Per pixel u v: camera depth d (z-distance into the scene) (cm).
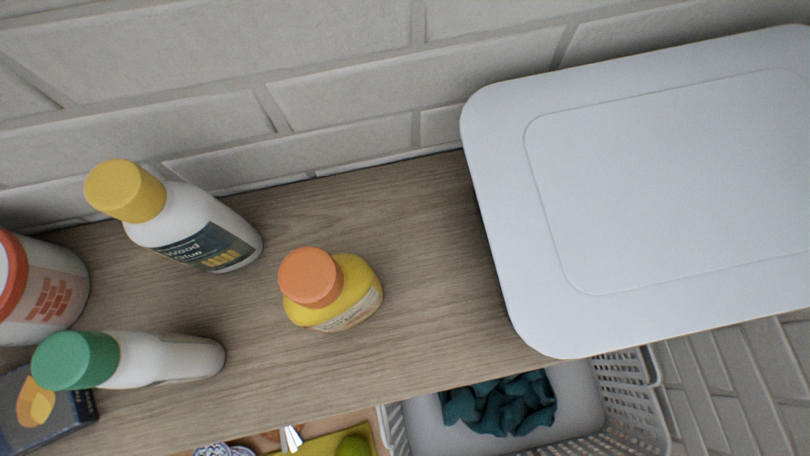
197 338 35.2
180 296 40.2
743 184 28.8
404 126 38.2
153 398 38.0
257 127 33.4
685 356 81.8
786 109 30.2
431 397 113.9
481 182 29.1
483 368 38.4
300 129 34.8
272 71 28.0
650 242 27.8
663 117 30.1
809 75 31.0
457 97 35.3
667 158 29.3
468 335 39.1
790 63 31.3
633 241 27.9
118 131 30.3
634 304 27.0
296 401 37.8
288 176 42.8
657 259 27.6
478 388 107.3
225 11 22.9
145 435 37.2
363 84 31.0
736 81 30.8
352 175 43.2
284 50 26.5
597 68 31.3
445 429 111.9
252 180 41.5
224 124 32.1
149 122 30.0
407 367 38.5
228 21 23.6
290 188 42.9
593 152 29.5
